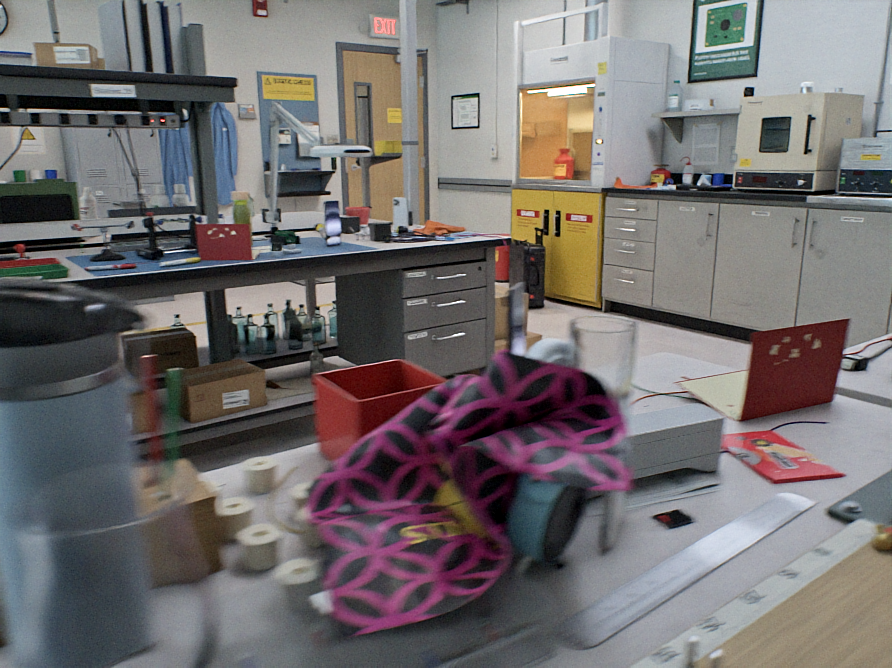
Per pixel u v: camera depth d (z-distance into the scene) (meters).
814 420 0.879
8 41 5.166
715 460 0.735
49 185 2.698
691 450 0.717
